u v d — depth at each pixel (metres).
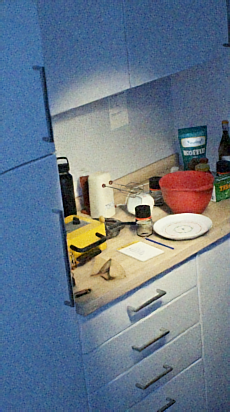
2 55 2.353
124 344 2.963
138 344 3.019
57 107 2.876
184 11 3.257
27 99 2.446
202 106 3.712
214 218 3.290
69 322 2.742
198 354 3.298
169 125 3.837
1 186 2.435
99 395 2.915
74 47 2.882
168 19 3.199
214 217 3.299
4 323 2.539
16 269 2.535
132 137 3.673
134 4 3.053
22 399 2.652
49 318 2.673
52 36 2.803
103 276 2.901
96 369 2.879
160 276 3.039
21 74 2.414
